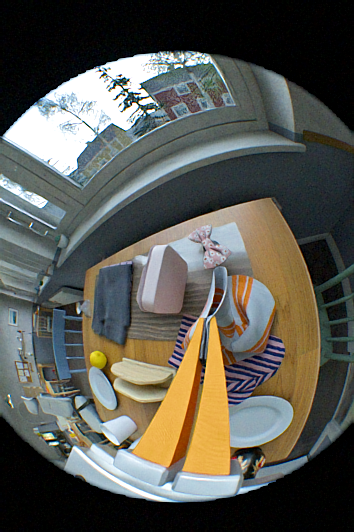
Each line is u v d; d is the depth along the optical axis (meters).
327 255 0.581
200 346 0.067
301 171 0.220
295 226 0.545
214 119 0.197
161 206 0.442
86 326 0.435
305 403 0.082
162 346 0.269
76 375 1.642
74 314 2.015
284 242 0.207
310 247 0.679
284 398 0.118
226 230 0.273
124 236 0.581
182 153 0.301
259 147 0.183
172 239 0.337
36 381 1.270
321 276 0.593
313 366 0.113
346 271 0.155
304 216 0.449
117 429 0.166
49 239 0.596
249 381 0.164
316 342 0.128
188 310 0.265
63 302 1.652
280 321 0.180
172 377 0.226
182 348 0.242
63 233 0.616
